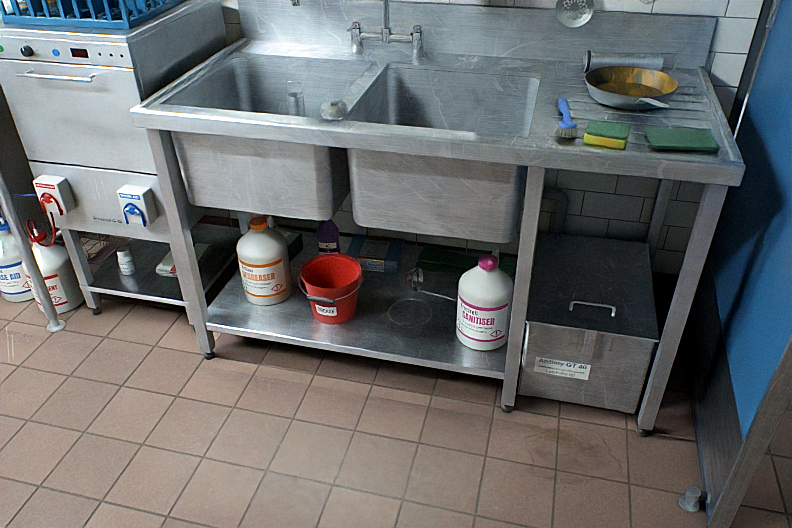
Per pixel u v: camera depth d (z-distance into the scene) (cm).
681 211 222.9
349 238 257.7
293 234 246.6
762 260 159.0
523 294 176.5
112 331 237.7
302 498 179.0
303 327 213.6
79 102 189.6
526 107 200.5
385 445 193.6
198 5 205.8
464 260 241.4
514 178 163.8
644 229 230.0
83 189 208.2
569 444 193.1
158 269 240.6
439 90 204.5
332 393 211.1
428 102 207.5
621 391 196.0
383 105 203.7
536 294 198.6
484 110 204.3
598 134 150.3
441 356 201.6
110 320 242.9
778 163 158.3
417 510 175.5
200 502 178.3
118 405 207.9
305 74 212.7
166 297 231.0
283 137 164.1
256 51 215.0
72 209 214.3
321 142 162.2
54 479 185.1
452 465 187.4
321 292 205.1
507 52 206.4
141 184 201.1
